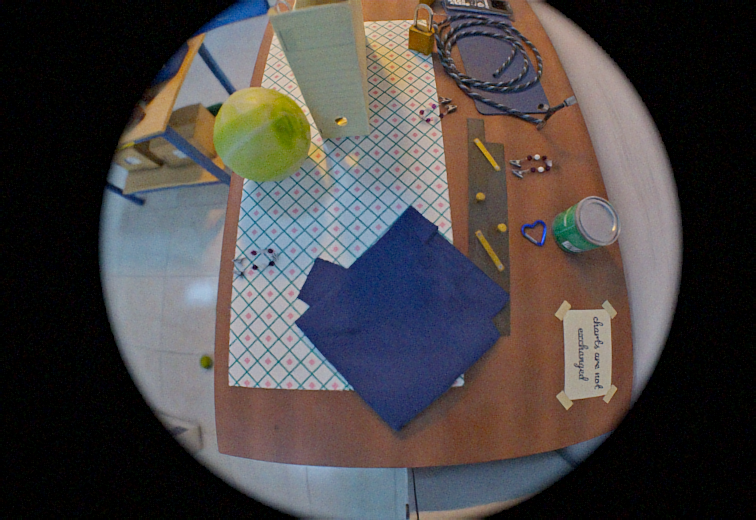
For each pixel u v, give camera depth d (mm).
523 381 403
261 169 393
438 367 391
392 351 410
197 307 1328
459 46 565
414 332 416
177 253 1402
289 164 418
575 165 491
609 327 417
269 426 394
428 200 477
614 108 436
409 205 475
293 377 411
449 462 376
